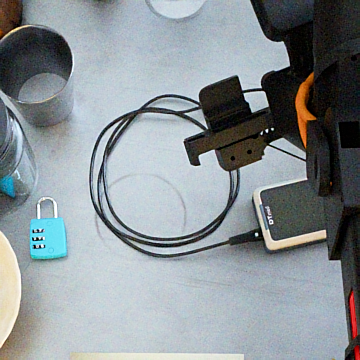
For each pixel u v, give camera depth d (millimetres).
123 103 917
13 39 860
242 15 920
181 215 891
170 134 906
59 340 882
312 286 866
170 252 886
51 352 881
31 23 943
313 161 530
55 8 943
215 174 894
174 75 917
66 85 842
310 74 607
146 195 898
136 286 883
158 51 923
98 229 897
